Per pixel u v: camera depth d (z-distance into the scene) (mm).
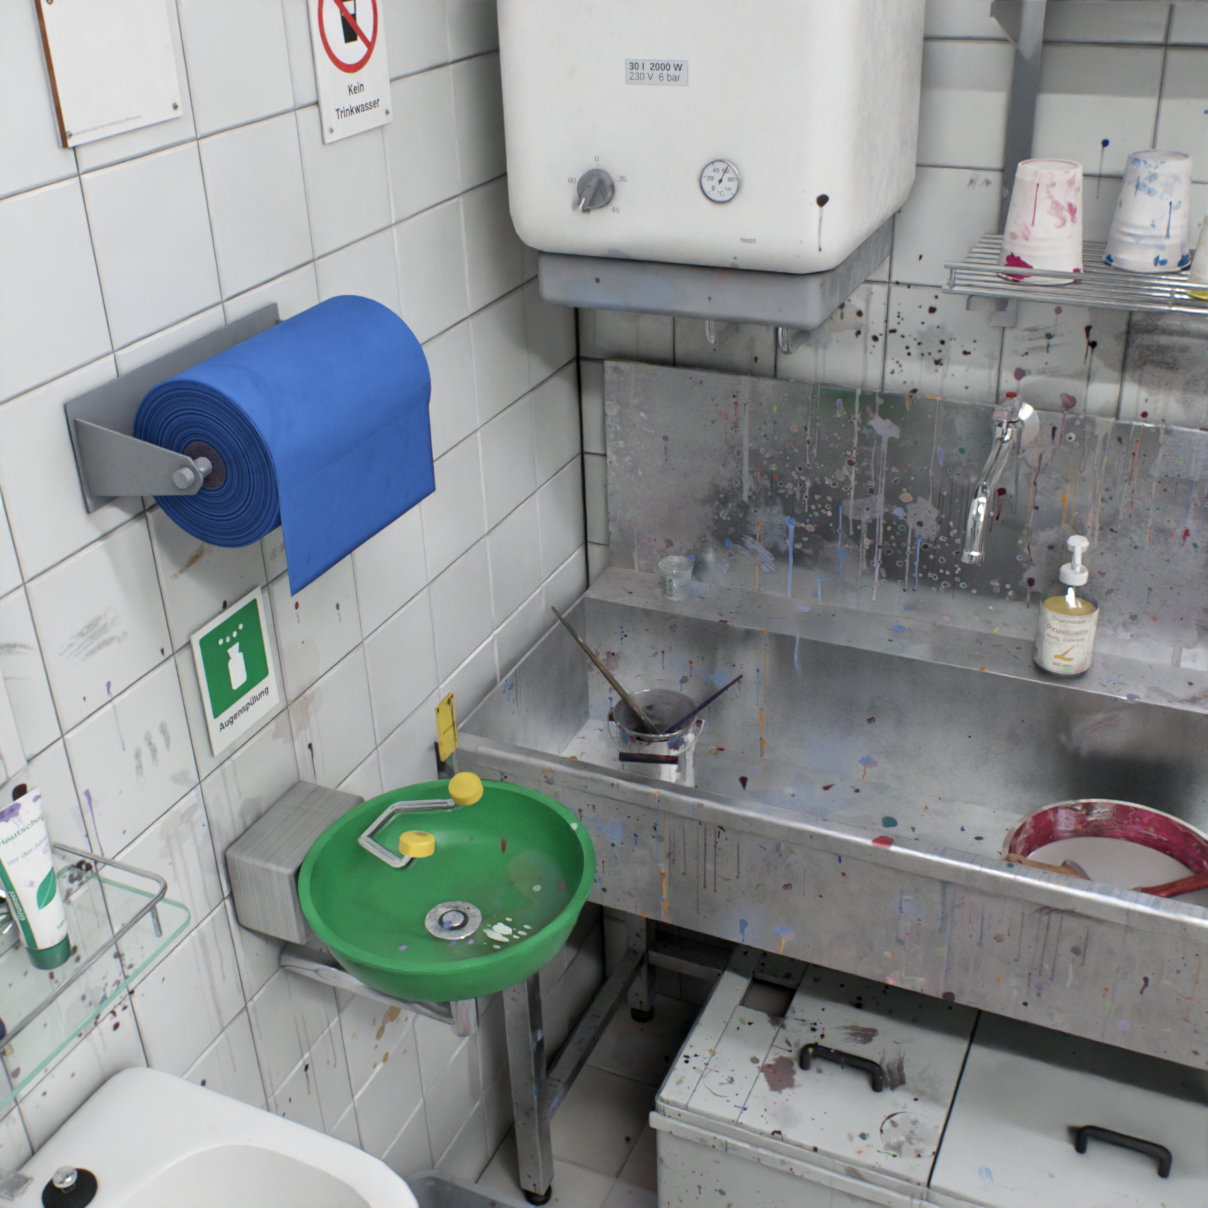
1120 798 1856
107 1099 1317
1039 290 1504
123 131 1162
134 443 1146
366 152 1490
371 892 1494
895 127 1550
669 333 1978
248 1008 1557
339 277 1484
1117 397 1754
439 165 1627
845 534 1974
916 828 1915
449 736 1527
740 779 2031
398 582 1700
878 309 1834
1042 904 1496
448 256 1679
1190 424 1729
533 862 1522
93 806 1271
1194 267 1451
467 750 1758
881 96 1474
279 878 1436
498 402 1858
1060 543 1845
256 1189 1287
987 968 1594
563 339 2006
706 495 2042
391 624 1701
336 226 1464
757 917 1708
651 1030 2497
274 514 1145
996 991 1603
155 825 1358
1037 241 1498
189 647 1360
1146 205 1517
